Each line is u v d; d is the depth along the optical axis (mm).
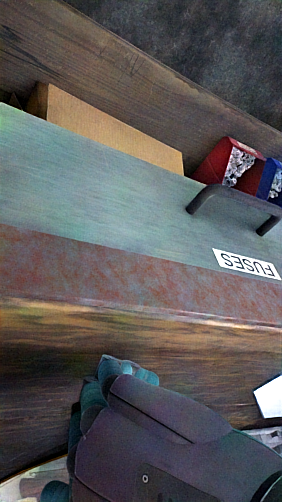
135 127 928
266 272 367
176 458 156
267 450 152
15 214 232
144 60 806
